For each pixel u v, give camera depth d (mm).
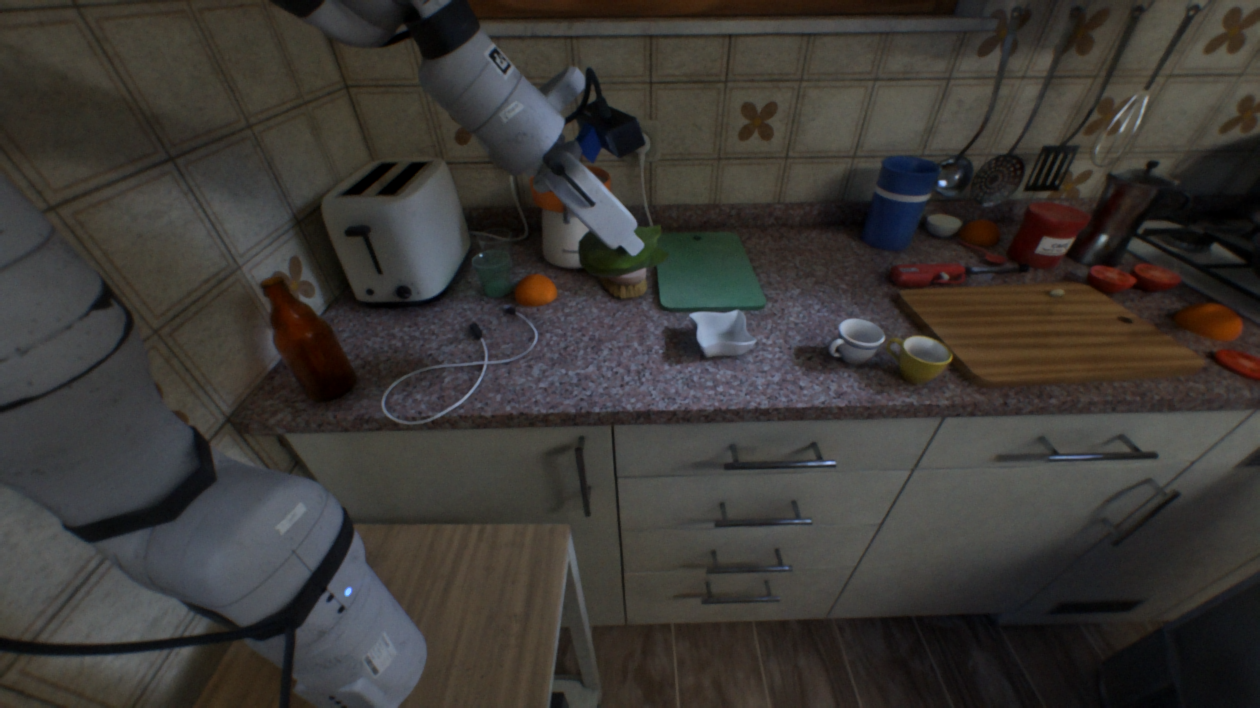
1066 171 996
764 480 786
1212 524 917
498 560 609
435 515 826
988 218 1102
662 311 826
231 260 643
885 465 768
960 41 892
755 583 1027
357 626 402
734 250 985
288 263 749
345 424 642
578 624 800
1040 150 1025
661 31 860
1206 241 951
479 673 511
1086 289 842
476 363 710
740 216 1082
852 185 1064
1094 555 986
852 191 1072
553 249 921
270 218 714
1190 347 737
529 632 543
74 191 463
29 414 209
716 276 902
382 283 804
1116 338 731
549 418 645
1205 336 756
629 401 654
